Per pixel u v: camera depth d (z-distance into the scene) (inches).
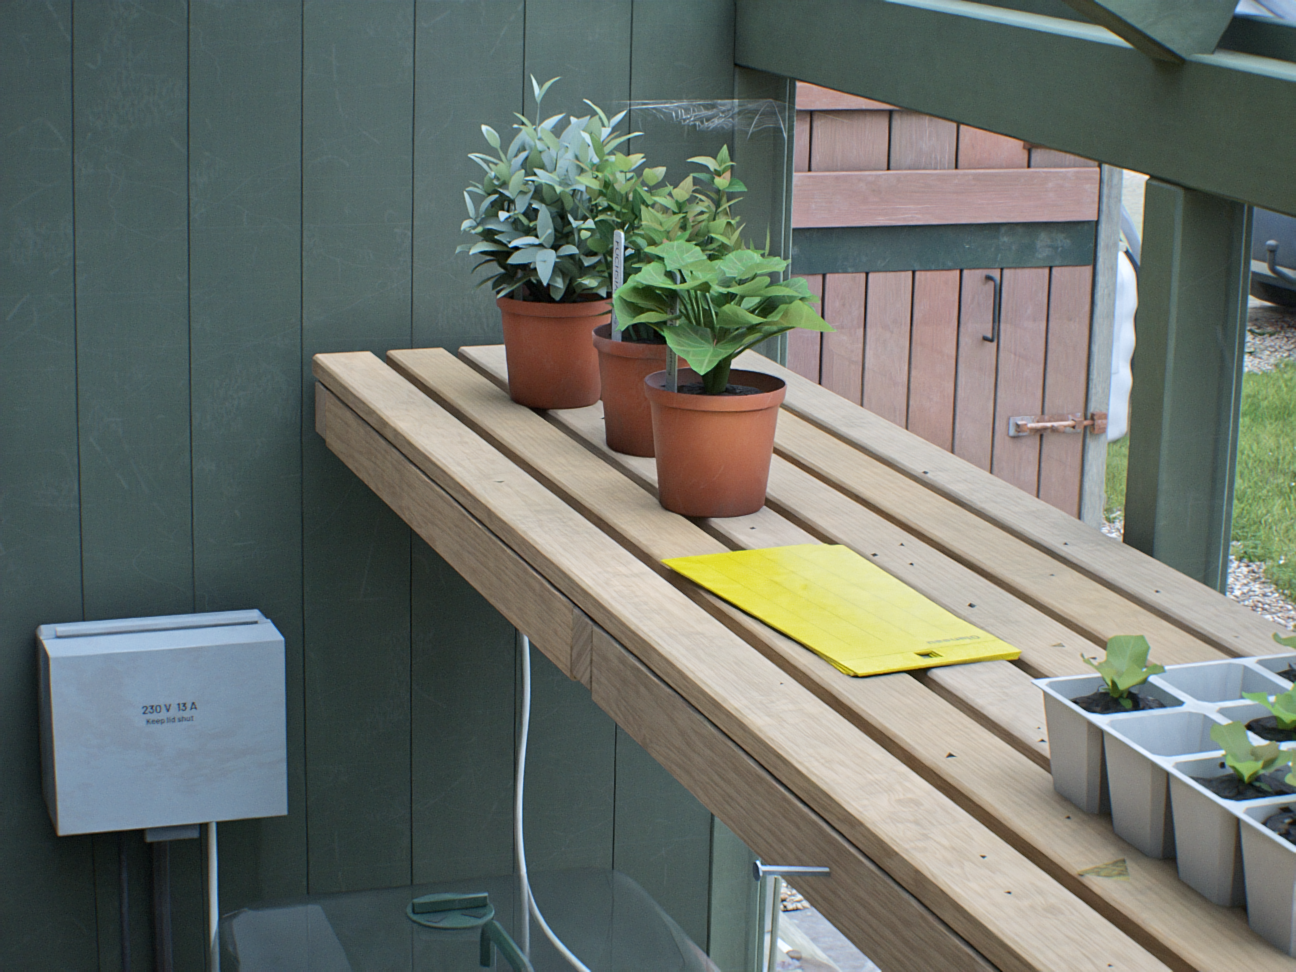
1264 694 47.69
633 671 59.07
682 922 96.60
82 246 83.45
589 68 87.74
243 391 86.39
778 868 49.27
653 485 71.17
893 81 78.19
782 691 54.77
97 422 84.97
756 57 87.65
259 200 85.06
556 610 63.90
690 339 66.32
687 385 68.57
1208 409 65.59
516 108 87.23
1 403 83.75
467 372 83.83
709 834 96.10
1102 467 250.11
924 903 45.87
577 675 62.74
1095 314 246.07
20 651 85.87
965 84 73.93
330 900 83.00
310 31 84.29
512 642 91.71
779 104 90.26
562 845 94.21
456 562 71.70
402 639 90.32
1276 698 47.78
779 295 67.91
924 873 45.82
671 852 95.75
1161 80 64.24
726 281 68.95
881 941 47.64
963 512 68.88
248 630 85.89
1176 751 47.97
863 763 50.78
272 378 86.62
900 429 77.75
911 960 46.50
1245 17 64.13
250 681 85.11
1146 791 46.08
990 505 69.63
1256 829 42.65
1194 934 43.20
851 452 74.87
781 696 54.47
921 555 64.87
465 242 87.74
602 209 74.28
